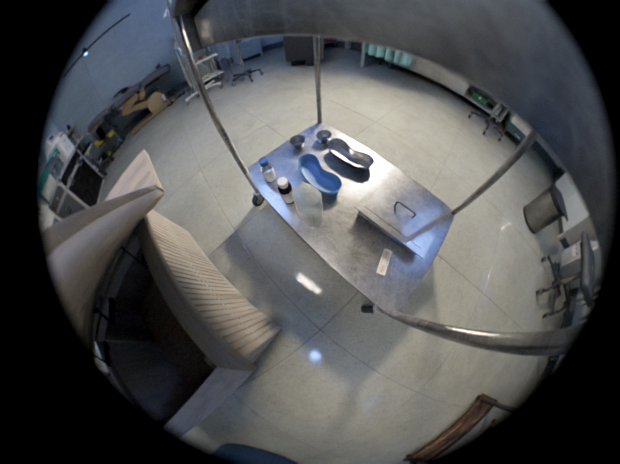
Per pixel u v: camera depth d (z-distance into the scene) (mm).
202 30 174
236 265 658
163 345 327
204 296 348
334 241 494
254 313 496
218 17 121
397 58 1272
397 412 246
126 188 331
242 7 90
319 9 64
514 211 762
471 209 794
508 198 824
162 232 432
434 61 52
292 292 609
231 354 177
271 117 1245
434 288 590
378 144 1060
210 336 190
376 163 657
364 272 442
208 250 686
